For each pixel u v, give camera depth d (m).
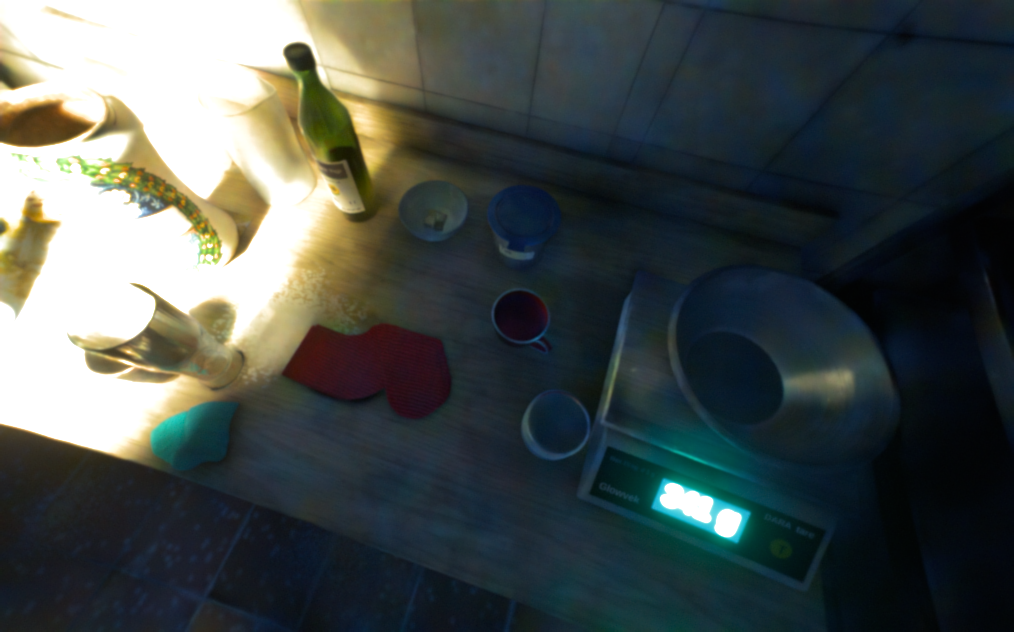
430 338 0.628
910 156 0.574
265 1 0.663
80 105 0.520
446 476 0.552
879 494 0.566
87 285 0.662
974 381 0.641
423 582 1.231
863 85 0.516
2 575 1.232
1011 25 0.446
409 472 0.553
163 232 0.580
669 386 0.511
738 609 0.497
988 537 0.550
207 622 1.183
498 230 0.610
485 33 0.593
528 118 0.699
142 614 1.191
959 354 0.659
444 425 0.582
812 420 0.467
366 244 0.712
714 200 0.699
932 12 0.449
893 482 0.553
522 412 0.593
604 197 0.774
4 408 0.579
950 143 0.549
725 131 0.612
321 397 0.594
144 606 1.198
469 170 0.794
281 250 0.702
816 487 0.464
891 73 0.499
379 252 0.706
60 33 0.856
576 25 0.547
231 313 0.648
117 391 0.590
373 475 0.550
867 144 0.573
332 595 1.212
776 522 0.476
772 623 0.493
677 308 0.462
